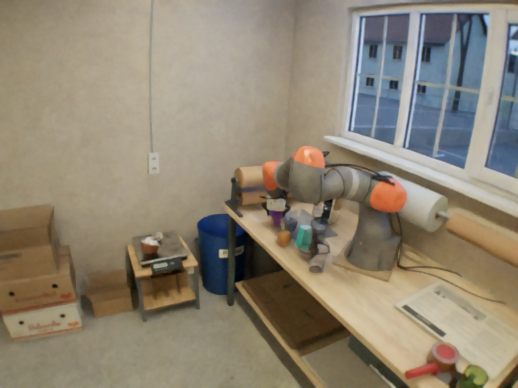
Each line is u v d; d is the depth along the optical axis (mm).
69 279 1901
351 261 1545
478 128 1366
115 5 1818
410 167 1635
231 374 1873
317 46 2257
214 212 2742
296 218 2022
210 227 2732
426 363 973
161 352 1985
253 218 1998
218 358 1988
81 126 2005
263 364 1965
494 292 1324
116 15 1847
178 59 2154
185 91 2264
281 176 1431
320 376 1627
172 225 2598
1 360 1654
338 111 2190
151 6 1914
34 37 1651
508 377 1232
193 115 2359
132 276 2516
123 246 2455
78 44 1804
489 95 1238
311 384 1824
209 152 2527
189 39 2134
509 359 929
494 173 1306
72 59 1821
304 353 1800
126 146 2205
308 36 2326
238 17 2230
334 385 1569
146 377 1781
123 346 1988
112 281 2380
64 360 1786
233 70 2372
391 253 1480
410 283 1426
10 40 1581
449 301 1270
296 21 2421
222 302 2522
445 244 1569
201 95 2331
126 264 2520
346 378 1612
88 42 1830
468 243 1445
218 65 2304
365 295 1342
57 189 2064
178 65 2170
